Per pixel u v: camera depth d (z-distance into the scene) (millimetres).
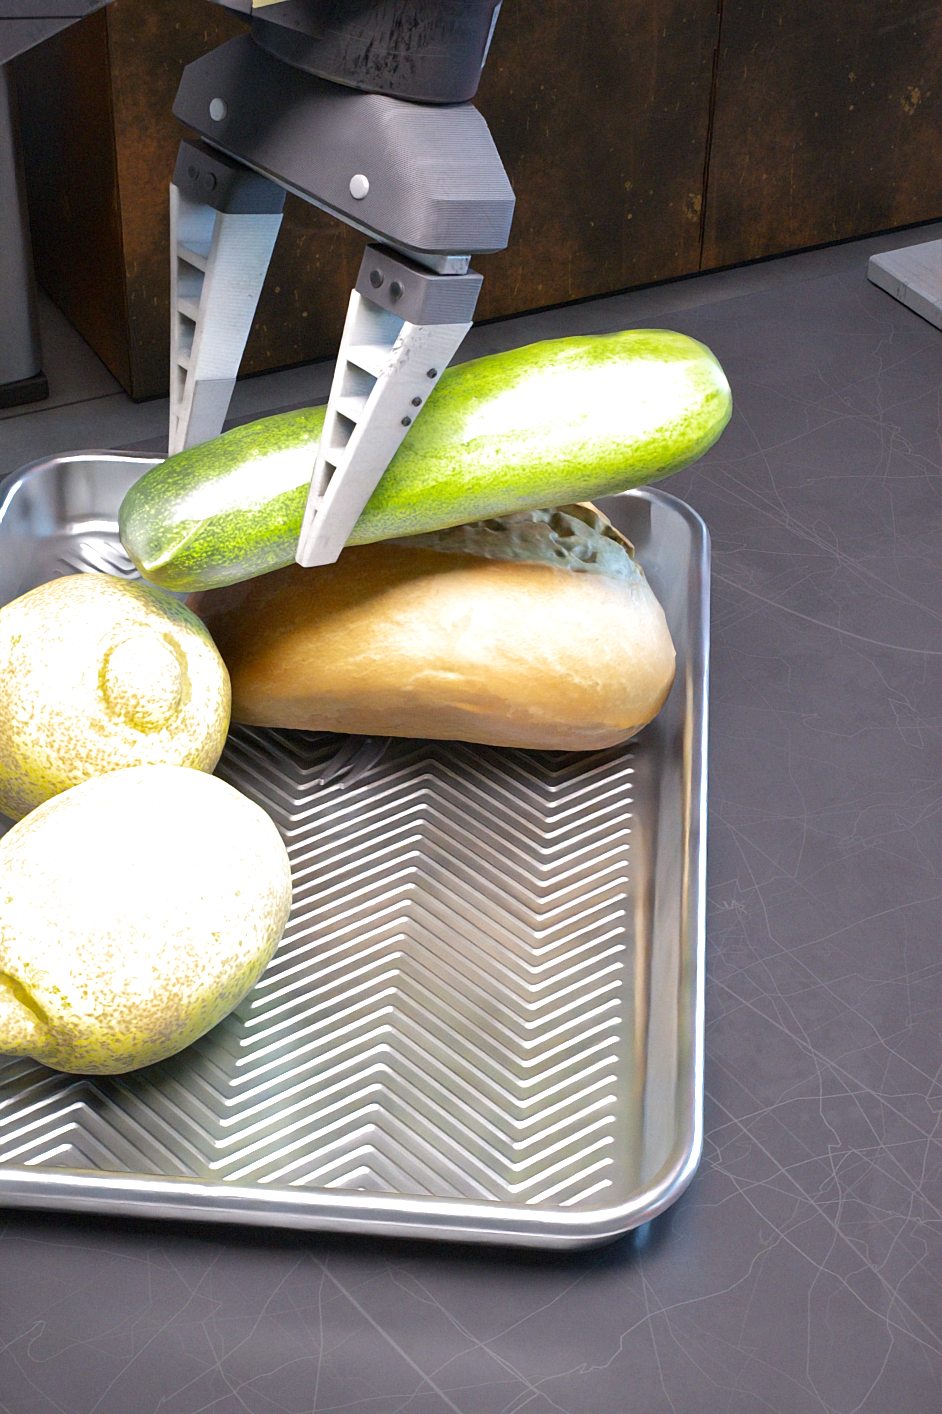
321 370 2689
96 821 600
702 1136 584
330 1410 548
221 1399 549
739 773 738
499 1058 637
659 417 643
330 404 612
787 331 968
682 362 647
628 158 2739
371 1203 562
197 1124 615
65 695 641
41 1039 594
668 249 2839
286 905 628
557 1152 611
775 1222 595
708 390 648
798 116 2822
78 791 617
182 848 599
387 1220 562
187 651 655
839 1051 643
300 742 744
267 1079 629
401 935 674
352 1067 633
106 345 2644
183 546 631
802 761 743
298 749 741
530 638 688
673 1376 557
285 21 558
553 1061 636
